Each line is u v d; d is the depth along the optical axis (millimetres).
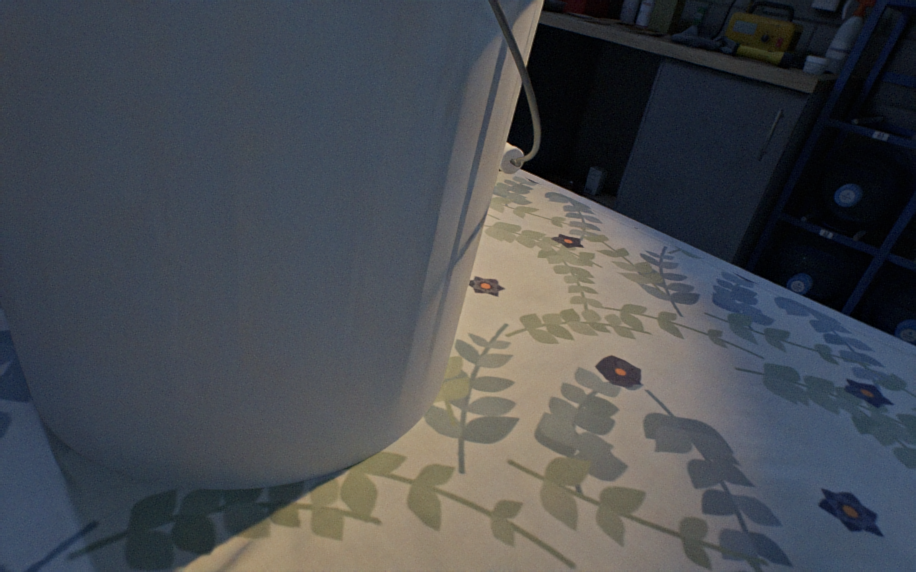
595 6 2357
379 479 310
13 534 250
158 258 213
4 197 216
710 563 299
